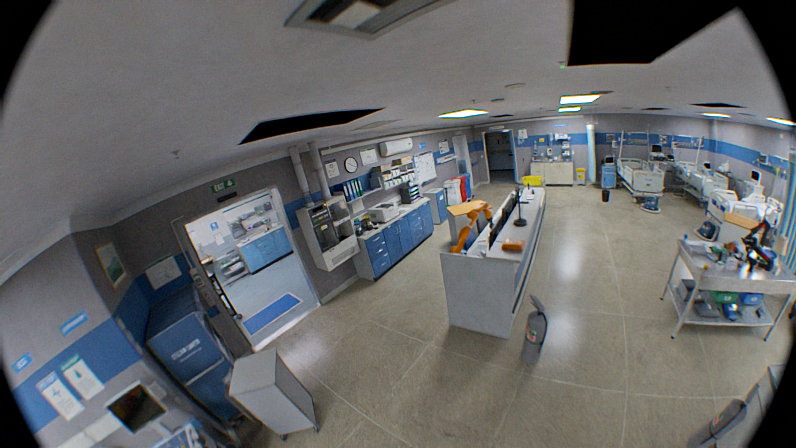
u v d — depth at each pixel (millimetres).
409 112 2700
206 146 1195
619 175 5177
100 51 117
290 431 1606
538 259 3533
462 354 2307
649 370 1164
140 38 172
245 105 839
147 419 727
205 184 2315
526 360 1932
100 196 761
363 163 4351
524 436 1269
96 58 121
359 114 2021
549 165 6744
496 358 2122
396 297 3600
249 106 873
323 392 2155
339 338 2967
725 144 2010
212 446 1075
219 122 894
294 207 3353
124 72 216
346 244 3709
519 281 2301
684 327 1230
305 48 548
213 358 1577
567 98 2594
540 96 2442
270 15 330
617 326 1809
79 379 473
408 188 4976
